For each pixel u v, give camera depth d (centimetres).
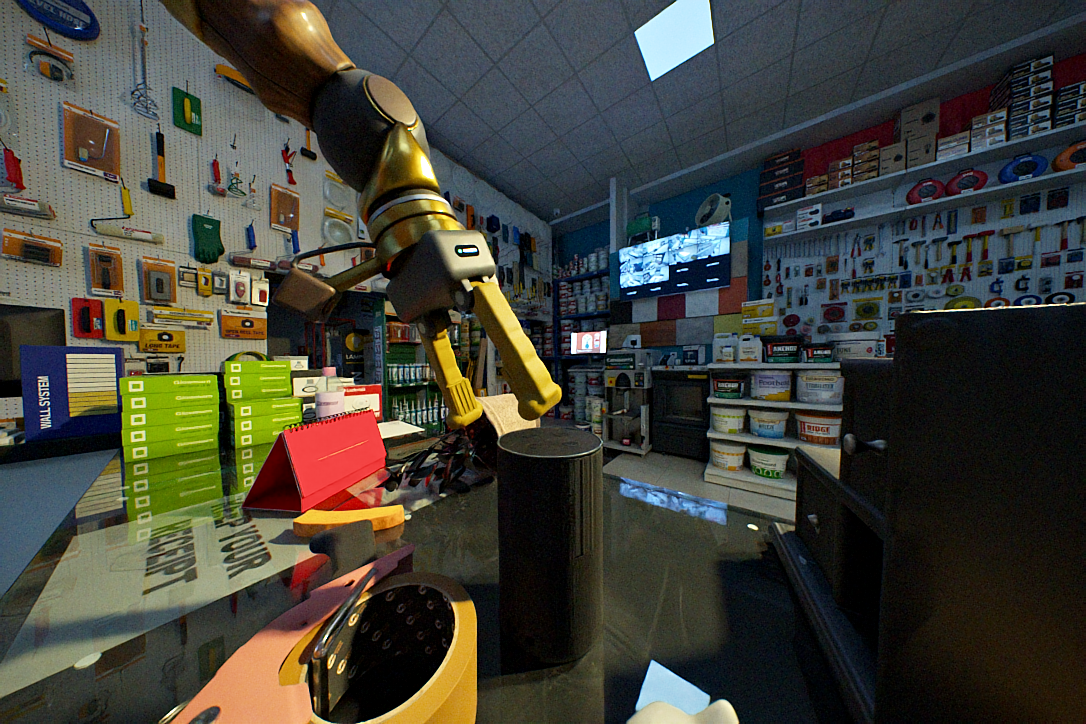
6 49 150.4
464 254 17.7
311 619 16.2
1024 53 272.5
